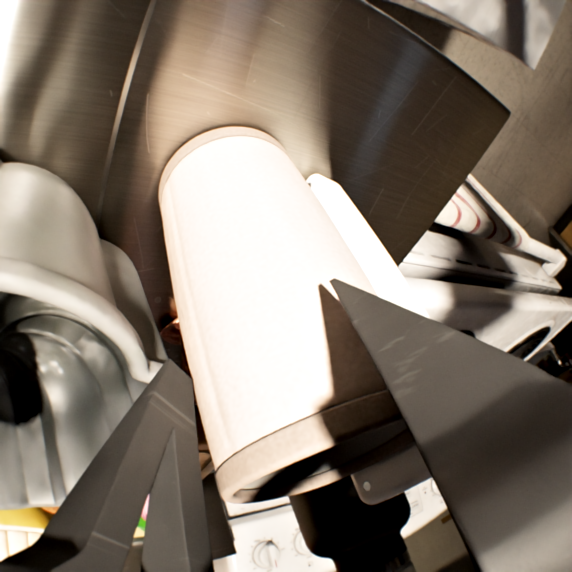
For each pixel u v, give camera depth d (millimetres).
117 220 175
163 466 84
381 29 139
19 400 222
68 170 145
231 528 579
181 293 121
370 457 124
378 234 247
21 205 89
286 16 126
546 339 749
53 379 227
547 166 1743
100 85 124
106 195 162
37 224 88
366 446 127
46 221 92
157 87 133
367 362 86
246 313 97
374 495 125
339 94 161
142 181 164
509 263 624
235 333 96
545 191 1926
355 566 177
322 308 94
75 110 127
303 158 183
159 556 72
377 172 205
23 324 188
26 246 79
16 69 104
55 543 53
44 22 96
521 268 648
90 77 120
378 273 145
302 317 93
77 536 53
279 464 75
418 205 237
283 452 75
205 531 79
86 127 134
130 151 150
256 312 96
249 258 106
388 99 169
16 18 90
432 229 529
